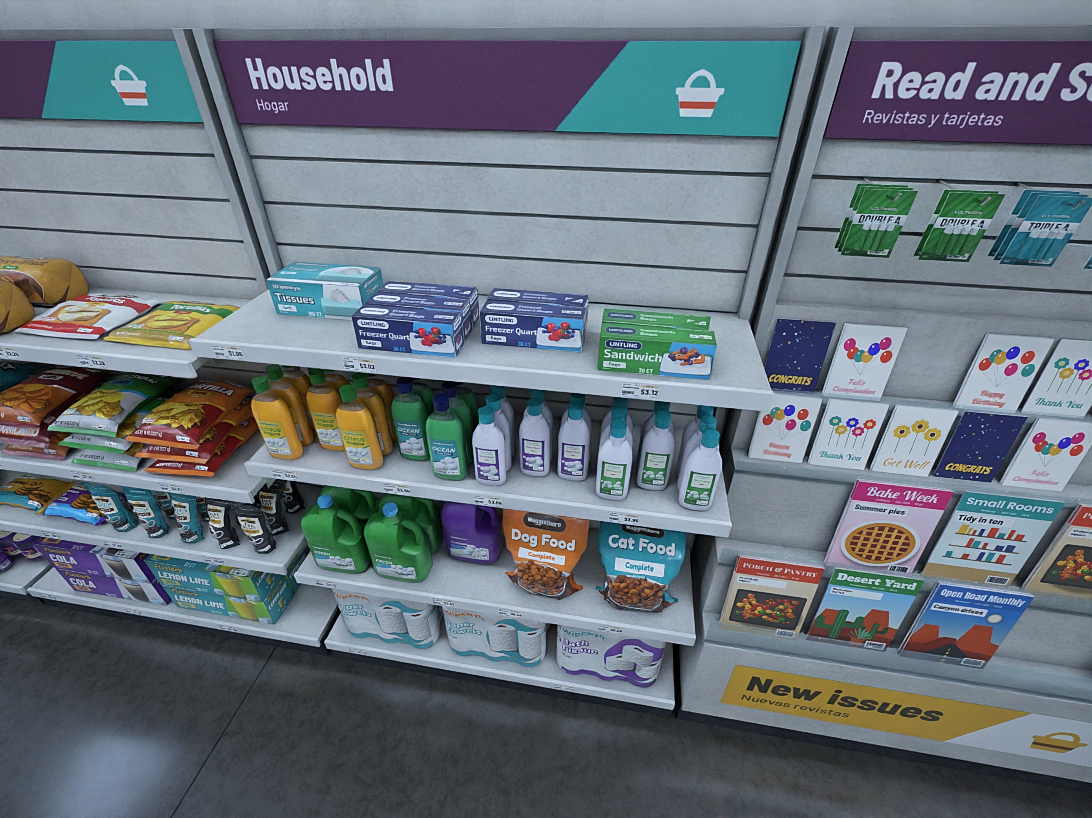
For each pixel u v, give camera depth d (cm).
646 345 96.3
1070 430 113.6
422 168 114.6
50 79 116.5
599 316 120.6
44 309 138.1
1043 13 86.5
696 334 97.2
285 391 127.3
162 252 139.0
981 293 109.6
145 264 142.2
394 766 160.7
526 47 97.6
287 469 129.6
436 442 119.6
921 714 143.1
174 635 195.9
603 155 106.8
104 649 191.4
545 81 100.2
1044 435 115.1
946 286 110.0
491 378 102.6
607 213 113.3
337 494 155.4
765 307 116.9
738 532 139.0
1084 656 131.7
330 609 190.7
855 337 116.4
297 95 109.4
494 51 98.8
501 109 104.3
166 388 155.9
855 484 122.0
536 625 158.8
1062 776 148.9
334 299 116.5
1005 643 134.0
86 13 111.8
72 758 162.6
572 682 169.1
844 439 123.7
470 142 109.7
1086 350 109.8
